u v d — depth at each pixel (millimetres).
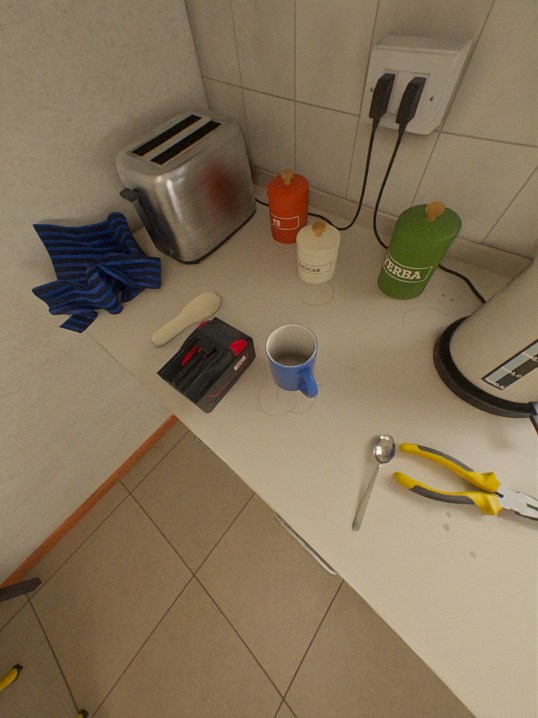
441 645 314
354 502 383
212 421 459
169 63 628
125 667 1001
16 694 1008
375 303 547
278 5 499
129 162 521
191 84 679
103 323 588
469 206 511
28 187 555
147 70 605
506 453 397
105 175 635
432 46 397
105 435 1080
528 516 345
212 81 674
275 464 416
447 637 317
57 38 500
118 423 1099
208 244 633
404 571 344
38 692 1003
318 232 510
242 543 1131
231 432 447
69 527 1206
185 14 613
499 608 325
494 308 364
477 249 544
